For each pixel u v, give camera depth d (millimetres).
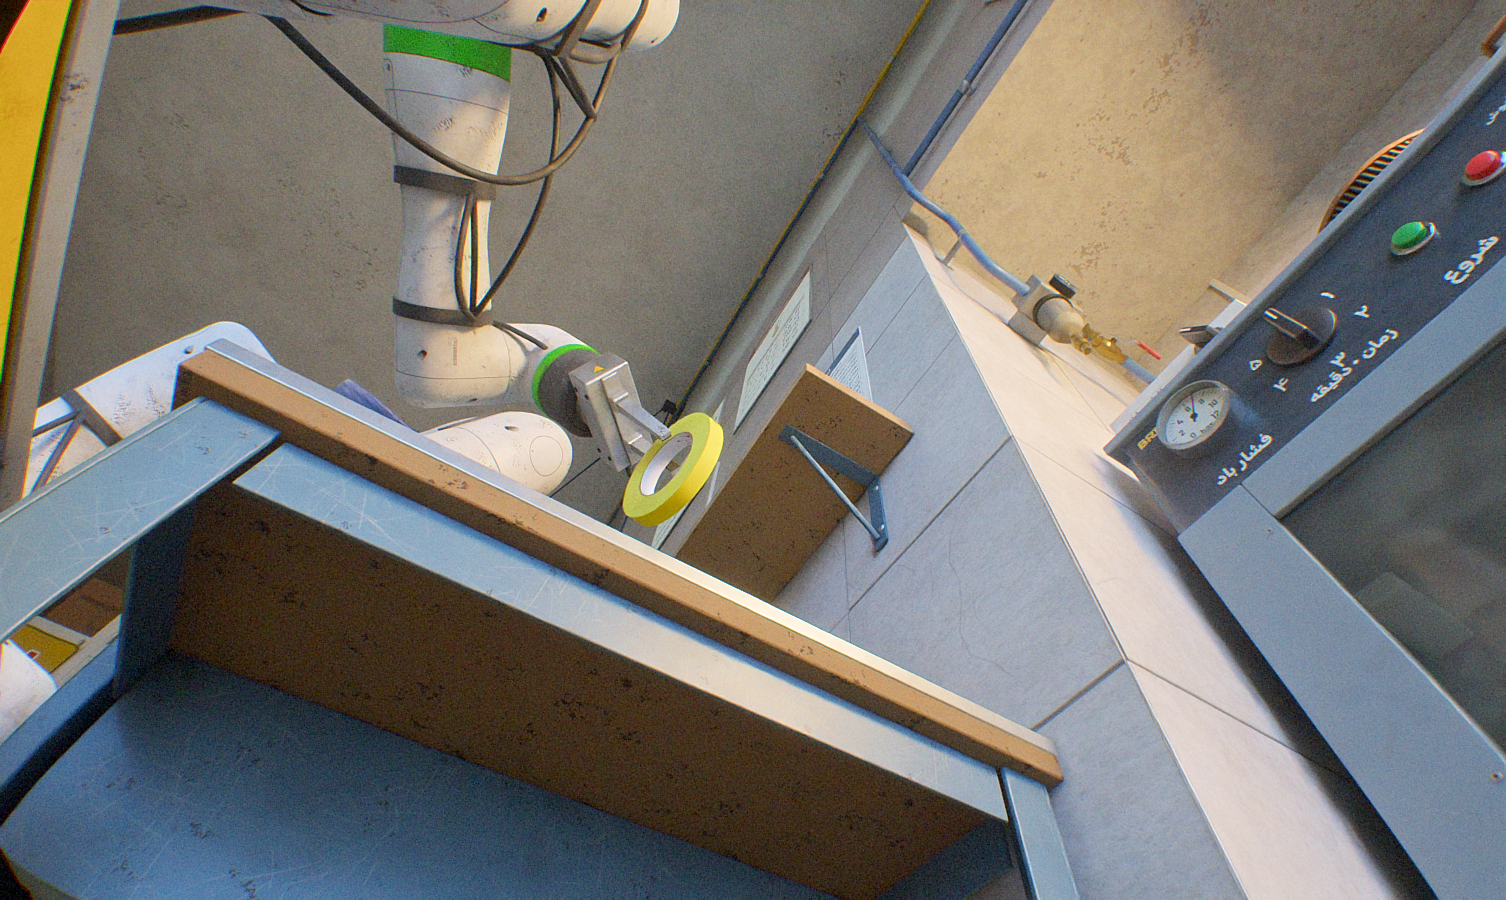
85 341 4120
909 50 2947
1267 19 1305
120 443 259
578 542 339
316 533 333
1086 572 501
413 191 722
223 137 3493
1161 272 1564
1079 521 585
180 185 3624
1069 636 476
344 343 4070
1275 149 1422
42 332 270
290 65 3312
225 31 3244
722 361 3414
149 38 3265
